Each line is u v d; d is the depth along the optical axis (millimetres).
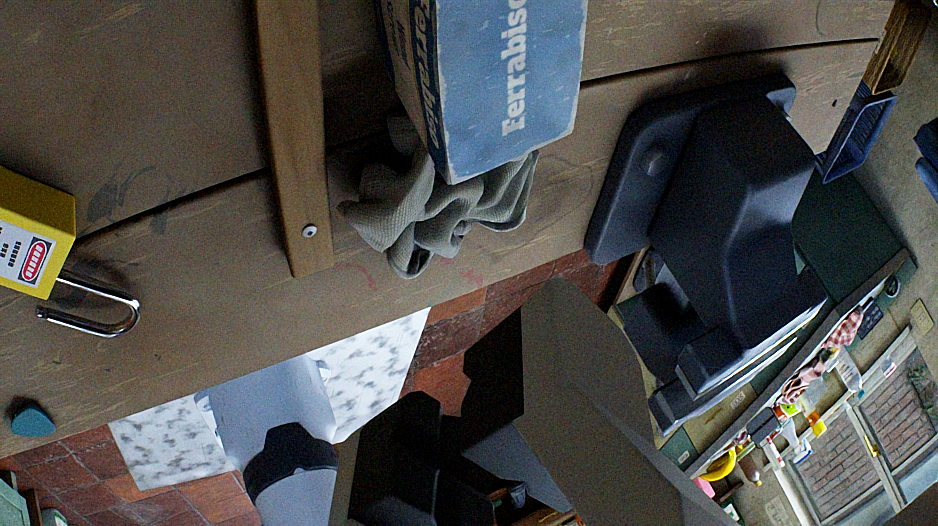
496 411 64
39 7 138
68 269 221
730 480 3062
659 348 447
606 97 318
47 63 155
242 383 669
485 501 82
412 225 288
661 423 408
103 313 252
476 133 197
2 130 158
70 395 277
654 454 53
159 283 259
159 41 178
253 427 650
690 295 395
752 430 2040
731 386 415
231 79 207
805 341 1690
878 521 6706
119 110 187
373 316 366
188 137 214
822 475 4216
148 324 274
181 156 218
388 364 854
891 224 1778
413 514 73
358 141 264
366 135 262
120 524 2380
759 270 370
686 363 366
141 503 2316
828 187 1832
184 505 2516
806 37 368
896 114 1628
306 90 211
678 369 375
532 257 404
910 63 1438
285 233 260
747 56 352
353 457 83
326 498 623
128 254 237
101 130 188
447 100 180
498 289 2367
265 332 327
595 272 2671
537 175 341
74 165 190
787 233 381
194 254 259
